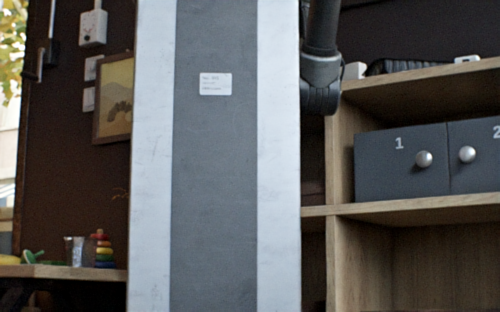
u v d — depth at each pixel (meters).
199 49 1.101
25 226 2.636
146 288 1.037
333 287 1.587
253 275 1.043
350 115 1.736
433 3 1.941
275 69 1.101
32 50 2.768
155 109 1.084
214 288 1.038
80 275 1.817
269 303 1.038
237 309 1.033
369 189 1.608
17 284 1.763
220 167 1.069
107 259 2.225
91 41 2.540
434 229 1.838
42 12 2.778
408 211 1.555
